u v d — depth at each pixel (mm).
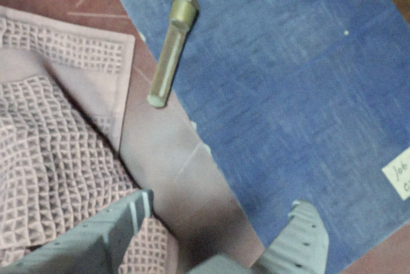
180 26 216
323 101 214
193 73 215
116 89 211
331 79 216
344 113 214
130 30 220
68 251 66
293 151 209
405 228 206
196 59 216
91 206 164
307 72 217
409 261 203
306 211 85
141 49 218
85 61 213
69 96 209
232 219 204
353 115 213
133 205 94
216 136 210
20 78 177
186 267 200
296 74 216
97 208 169
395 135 212
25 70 181
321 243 69
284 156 209
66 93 209
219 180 207
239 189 206
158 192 206
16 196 139
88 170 172
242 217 205
